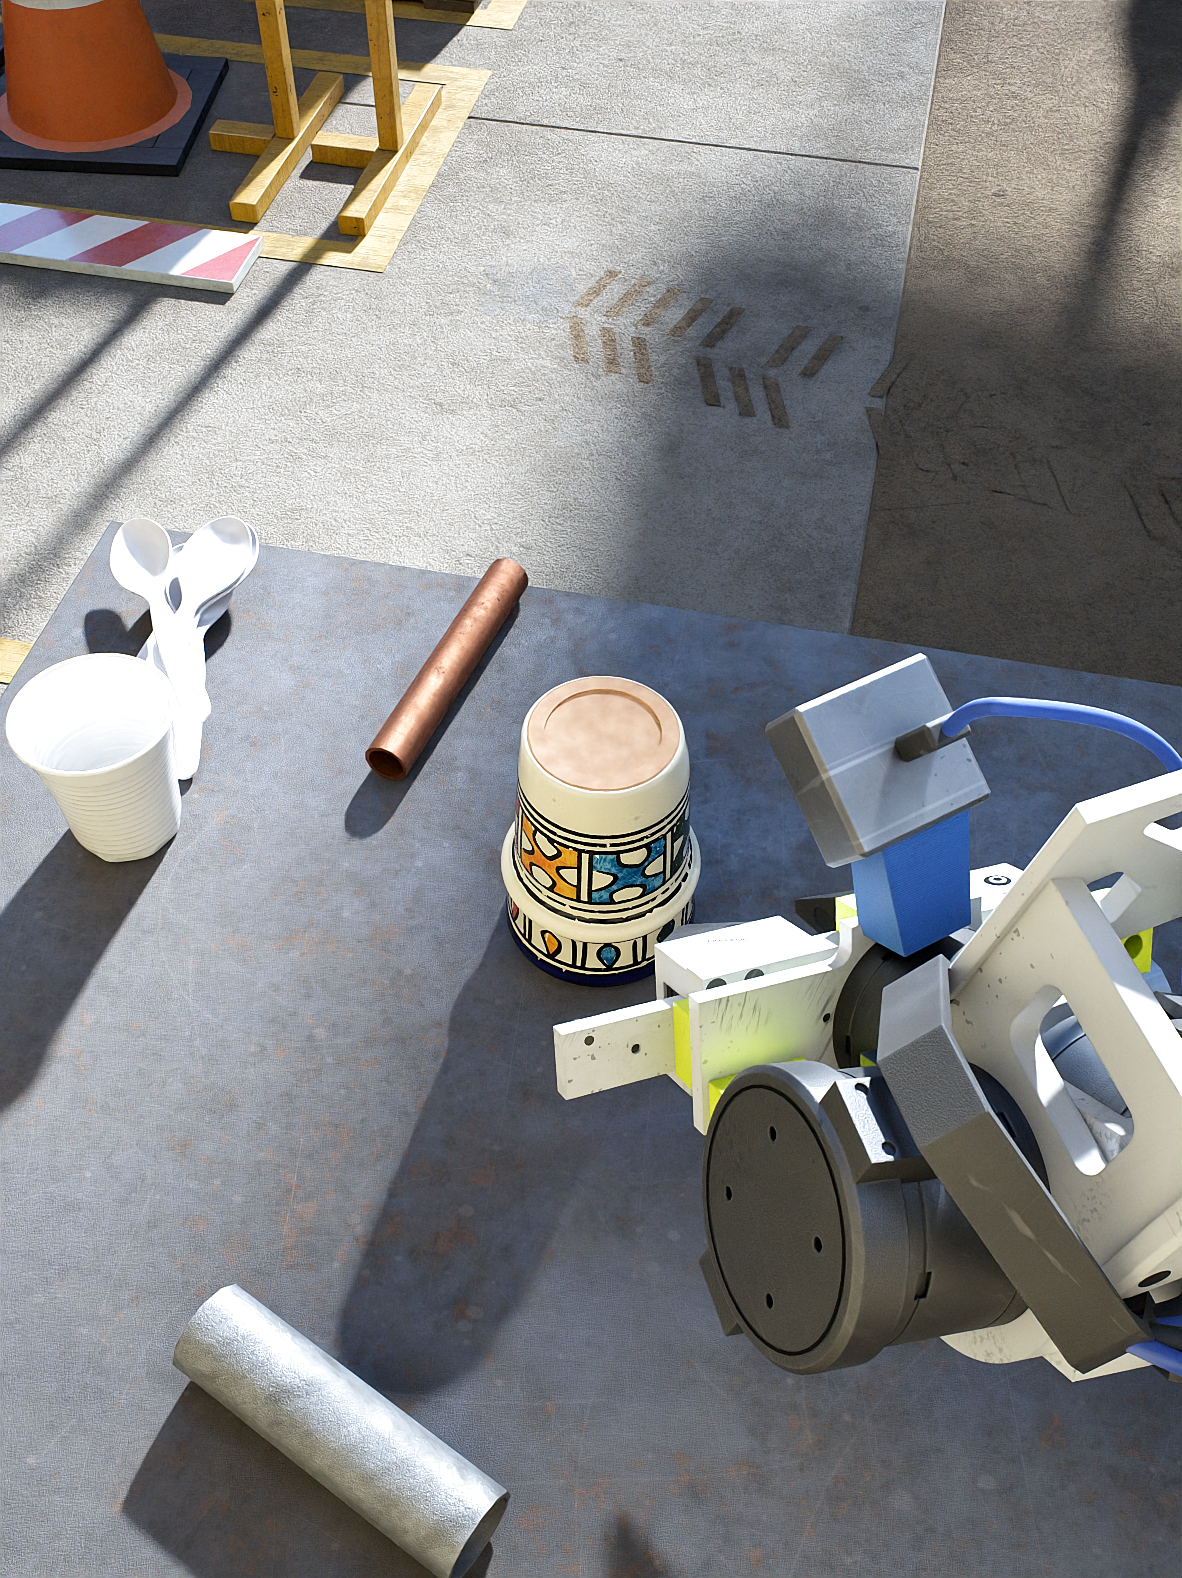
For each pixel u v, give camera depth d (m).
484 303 2.063
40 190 2.239
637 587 1.710
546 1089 0.619
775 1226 0.315
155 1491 0.521
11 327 2.020
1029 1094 0.317
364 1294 0.565
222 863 0.690
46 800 0.713
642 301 2.068
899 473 1.840
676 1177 0.595
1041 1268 0.286
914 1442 0.533
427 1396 0.542
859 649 0.779
